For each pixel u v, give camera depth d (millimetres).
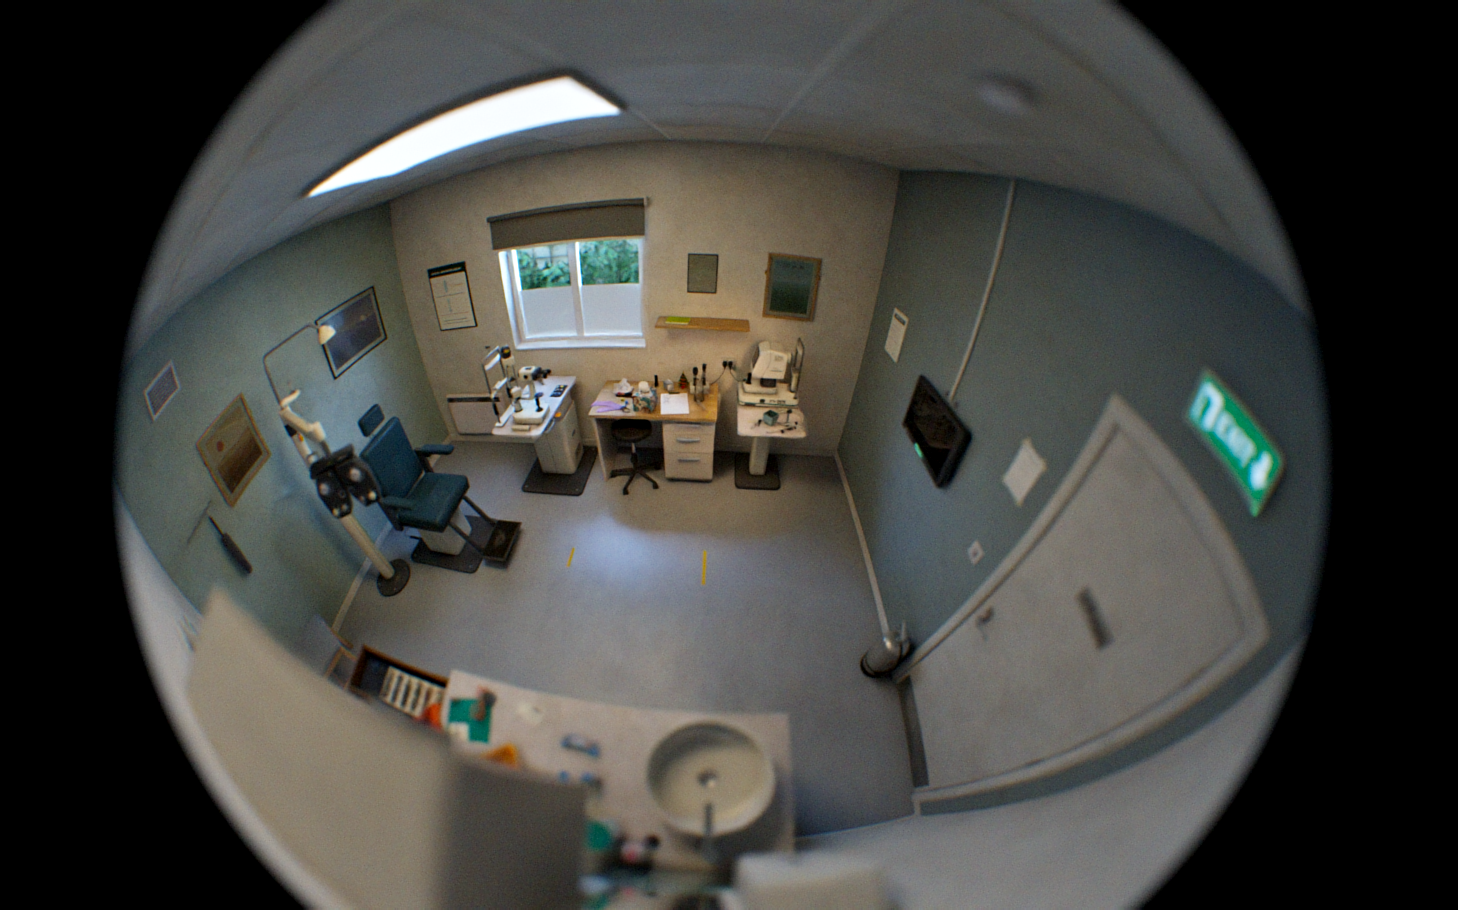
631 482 3316
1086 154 380
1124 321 650
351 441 2108
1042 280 1003
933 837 730
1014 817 570
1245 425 224
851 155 1888
